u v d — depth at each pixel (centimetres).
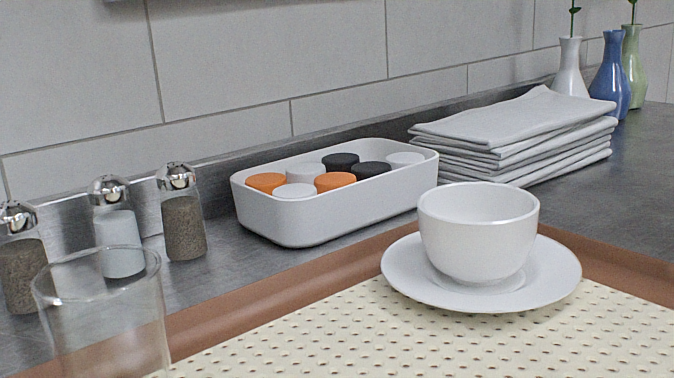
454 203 49.2
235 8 64.2
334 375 37.3
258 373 37.9
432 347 39.8
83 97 57.0
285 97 70.4
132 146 60.8
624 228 56.1
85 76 56.7
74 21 55.1
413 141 69.1
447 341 40.3
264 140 69.9
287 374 37.7
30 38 53.2
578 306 43.0
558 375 36.0
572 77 86.4
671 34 122.0
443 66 84.9
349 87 75.7
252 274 52.0
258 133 69.3
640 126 88.7
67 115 56.5
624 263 47.0
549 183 68.6
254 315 44.9
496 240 41.6
